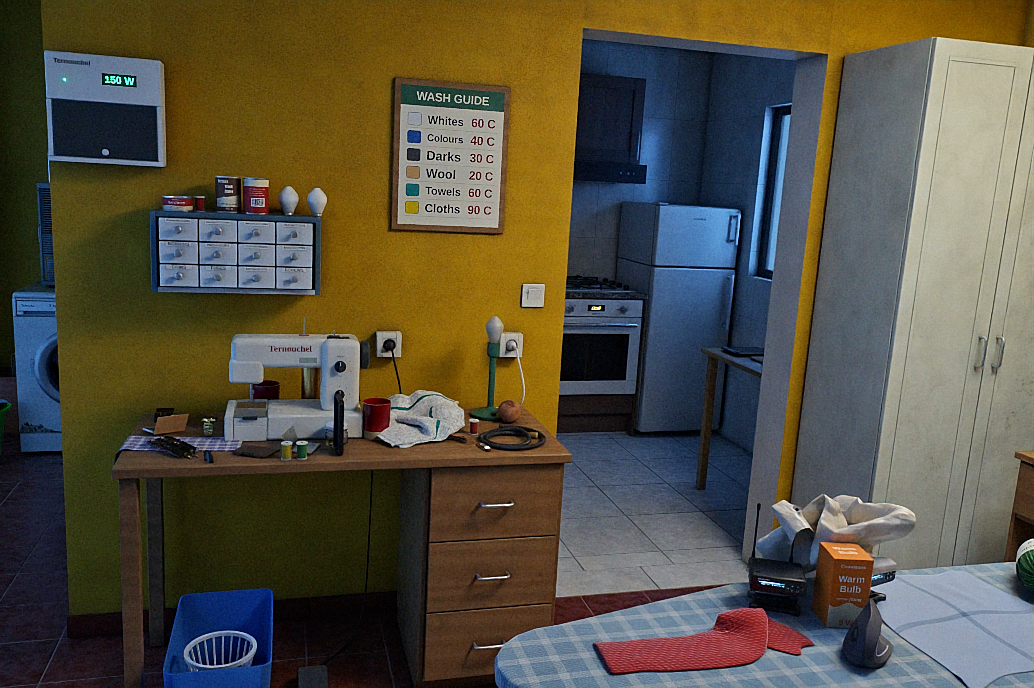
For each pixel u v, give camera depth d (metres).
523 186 2.904
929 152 2.750
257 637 2.681
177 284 2.506
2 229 4.780
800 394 3.355
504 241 2.924
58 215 2.552
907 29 3.169
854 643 1.231
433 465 2.407
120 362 2.676
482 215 2.873
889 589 1.479
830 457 3.179
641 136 5.303
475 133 2.814
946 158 2.771
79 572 2.767
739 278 5.324
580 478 4.572
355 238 2.791
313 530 2.944
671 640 1.264
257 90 2.628
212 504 2.836
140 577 2.289
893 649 1.283
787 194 3.349
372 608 3.048
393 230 2.818
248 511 2.872
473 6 2.747
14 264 4.829
